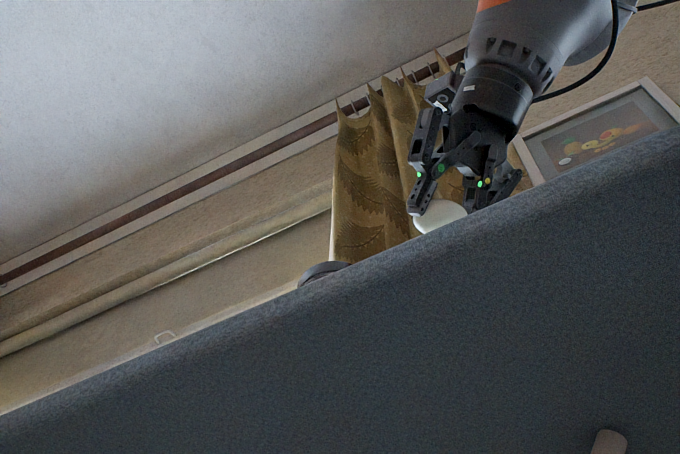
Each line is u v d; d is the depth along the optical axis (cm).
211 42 195.0
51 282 222.3
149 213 220.8
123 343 182.8
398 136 155.3
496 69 71.5
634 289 45.8
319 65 199.1
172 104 204.9
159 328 179.7
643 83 144.4
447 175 146.5
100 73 199.4
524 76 72.2
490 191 75.9
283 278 169.4
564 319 47.2
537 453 54.6
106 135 210.0
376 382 50.1
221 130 209.6
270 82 201.6
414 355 48.8
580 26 73.0
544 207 42.6
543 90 74.6
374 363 49.1
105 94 202.9
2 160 214.0
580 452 54.6
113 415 51.6
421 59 197.7
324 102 205.2
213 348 48.4
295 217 185.1
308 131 191.1
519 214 43.1
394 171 154.0
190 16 190.9
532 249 44.0
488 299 46.1
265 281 172.3
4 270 235.3
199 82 201.3
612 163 42.1
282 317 47.1
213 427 52.5
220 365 49.0
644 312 46.9
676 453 54.9
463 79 74.5
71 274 219.4
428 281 45.2
